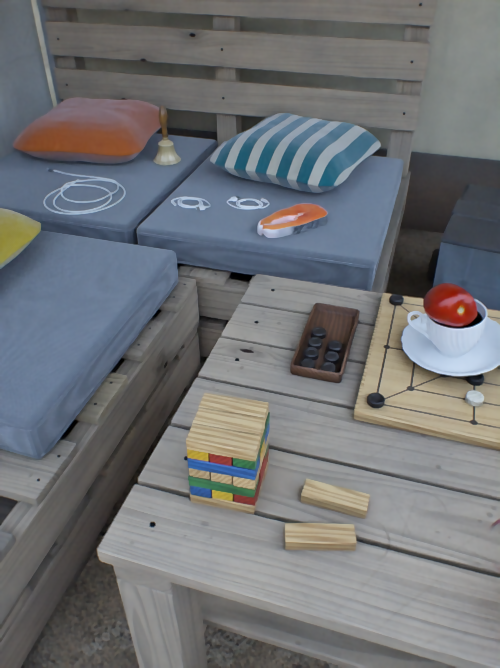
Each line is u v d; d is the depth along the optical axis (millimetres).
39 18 2134
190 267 1433
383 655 826
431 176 2036
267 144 1538
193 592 742
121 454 1155
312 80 1979
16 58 2035
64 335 1078
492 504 676
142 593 674
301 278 1356
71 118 1686
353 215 1463
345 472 713
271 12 1679
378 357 861
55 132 1660
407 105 1716
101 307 1149
